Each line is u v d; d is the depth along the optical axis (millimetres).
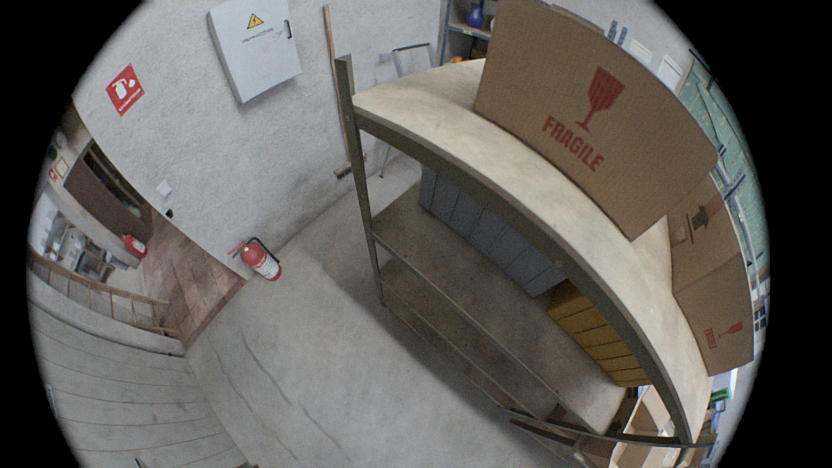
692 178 95
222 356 1494
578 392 550
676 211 247
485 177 278
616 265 232
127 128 330
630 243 248
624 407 562
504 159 290
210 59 461
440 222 765
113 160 345
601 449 506
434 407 1432
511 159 291
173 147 629
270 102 909
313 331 1613
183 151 694
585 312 504
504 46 200
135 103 289
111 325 679
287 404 1402
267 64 649
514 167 285
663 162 130
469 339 1051
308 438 1315
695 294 160
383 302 1598
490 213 569
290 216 1697
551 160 294
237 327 1593
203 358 1469
